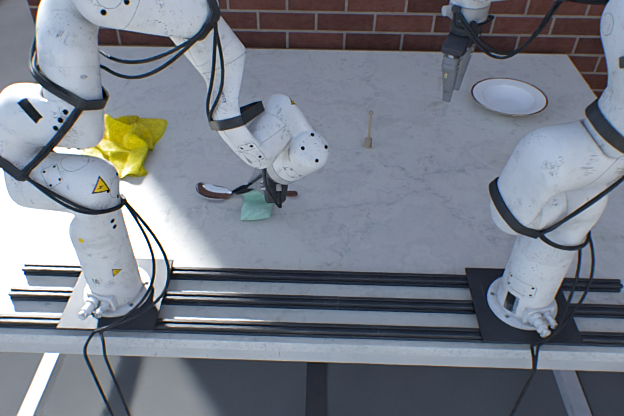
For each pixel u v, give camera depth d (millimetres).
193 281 1132
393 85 1735
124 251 977
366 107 1637
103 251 941
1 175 1389
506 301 1021
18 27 4169
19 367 1998
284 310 1077
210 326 1024
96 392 1925
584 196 834
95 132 847
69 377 1968
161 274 1110
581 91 1711
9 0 4562
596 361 1045
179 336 1031
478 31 1087
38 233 1234
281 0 1857
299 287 1121
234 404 1894
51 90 792
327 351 1036
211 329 1023
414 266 1165
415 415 1867
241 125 904
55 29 782
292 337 1031
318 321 1058
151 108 1628
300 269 1157
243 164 1427
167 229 1246
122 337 1029
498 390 1938
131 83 1738
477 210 1298
